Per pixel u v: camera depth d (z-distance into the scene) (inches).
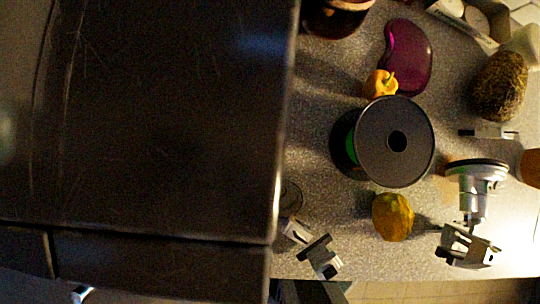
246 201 3.78
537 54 9.96
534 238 17.21
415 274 16.73
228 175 3.65
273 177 3.73
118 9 2.72
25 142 3.09
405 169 10.68
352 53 12.56
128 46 2.95
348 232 15.42
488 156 14.86
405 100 9.84
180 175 3.59
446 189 15.22
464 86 13.40
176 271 4.06
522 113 14.11
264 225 3.89
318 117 13.48
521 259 17.79
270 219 3.90
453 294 61.16
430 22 12.06
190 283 4.13
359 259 15.98
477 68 13.04
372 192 14.88
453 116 13.93
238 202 3.77
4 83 2.67
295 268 15.75
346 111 13.49
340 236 15.44
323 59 12.58
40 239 3.67
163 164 3.52
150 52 3.03
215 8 2.94
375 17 11.94
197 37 3.05
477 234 16.44
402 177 10.77
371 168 10.56
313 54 12.47
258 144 3.57
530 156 13.45
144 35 2.93
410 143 10.38
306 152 13.96
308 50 12.38
